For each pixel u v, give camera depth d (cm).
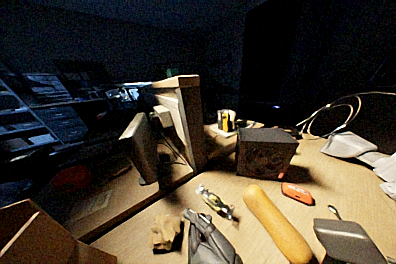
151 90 66.1
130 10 201.8
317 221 7.7
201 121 29.3
